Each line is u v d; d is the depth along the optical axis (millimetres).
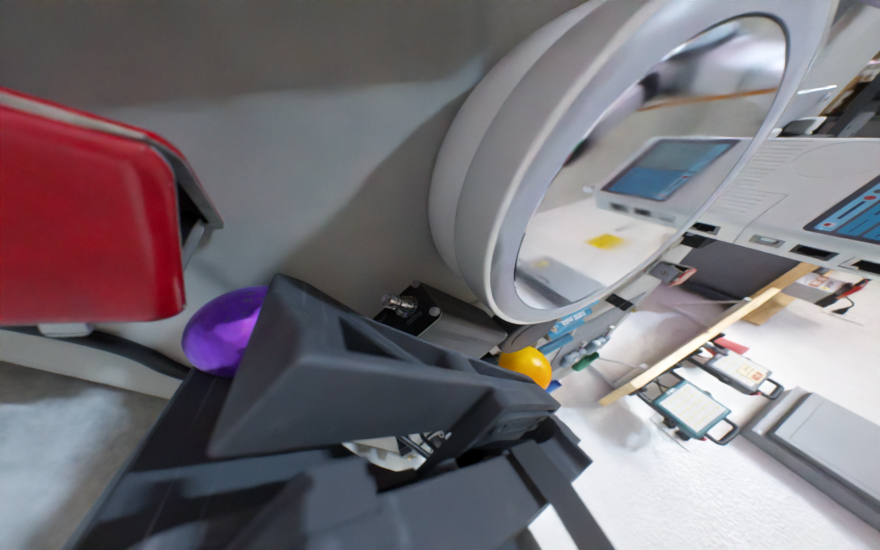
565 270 95
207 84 56
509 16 73
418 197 101
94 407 96
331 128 72
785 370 868
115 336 84
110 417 100
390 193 94
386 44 65
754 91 69
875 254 99
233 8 51
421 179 96
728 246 1048
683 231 128
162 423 61
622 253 110
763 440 674
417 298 125
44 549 72
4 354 74
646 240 113
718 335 811
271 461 68
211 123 61
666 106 57
